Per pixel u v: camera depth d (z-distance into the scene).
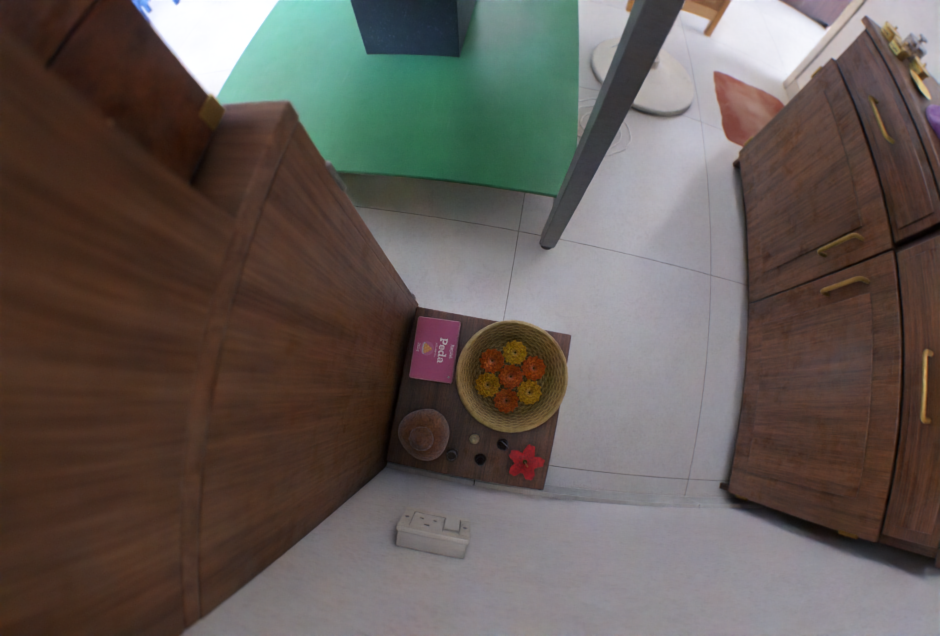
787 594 0.309
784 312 0.756
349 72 0.881
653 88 1.075
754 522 0.661
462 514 0.621
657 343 0.971
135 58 0.127
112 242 0.119
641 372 0.958
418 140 0.831
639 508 0.791
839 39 0.746
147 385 0.153
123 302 0.132
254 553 0.272
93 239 0.108
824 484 0.501
